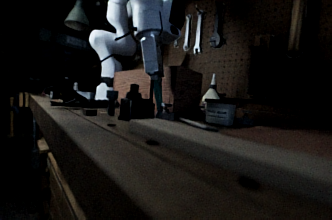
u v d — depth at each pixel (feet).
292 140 0.703
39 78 8.189
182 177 0.396
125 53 2.859
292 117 1.616
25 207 3.634
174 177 0.392
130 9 1.409
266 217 0.273
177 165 0.472
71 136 0.653
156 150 0.577
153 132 0.700
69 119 0.976
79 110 1.431
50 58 5.183
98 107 1.809
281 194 0.352
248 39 2.037
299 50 1.656
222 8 2.290
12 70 7.640
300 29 1.534
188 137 0.570
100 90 2.748
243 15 2.078
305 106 1.682
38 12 8.695
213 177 0.410
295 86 1.687
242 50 2.094
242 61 2.095
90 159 0.482
